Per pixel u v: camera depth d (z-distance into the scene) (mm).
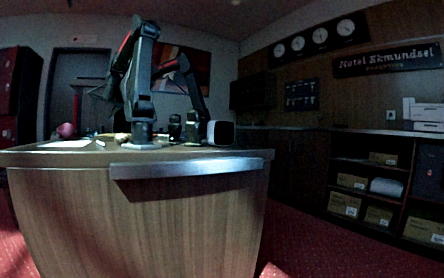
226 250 536
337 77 1563
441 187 512
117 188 358
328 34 1559
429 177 603
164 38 2535
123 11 2017
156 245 413
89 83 726
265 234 1240
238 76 3301
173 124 762
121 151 361
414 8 649
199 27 2739
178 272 451
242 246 572
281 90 2359
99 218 336
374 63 1164
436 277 319
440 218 591
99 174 335
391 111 1074
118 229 360
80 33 1825
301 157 1621
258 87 2476
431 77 703
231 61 3223
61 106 1919
